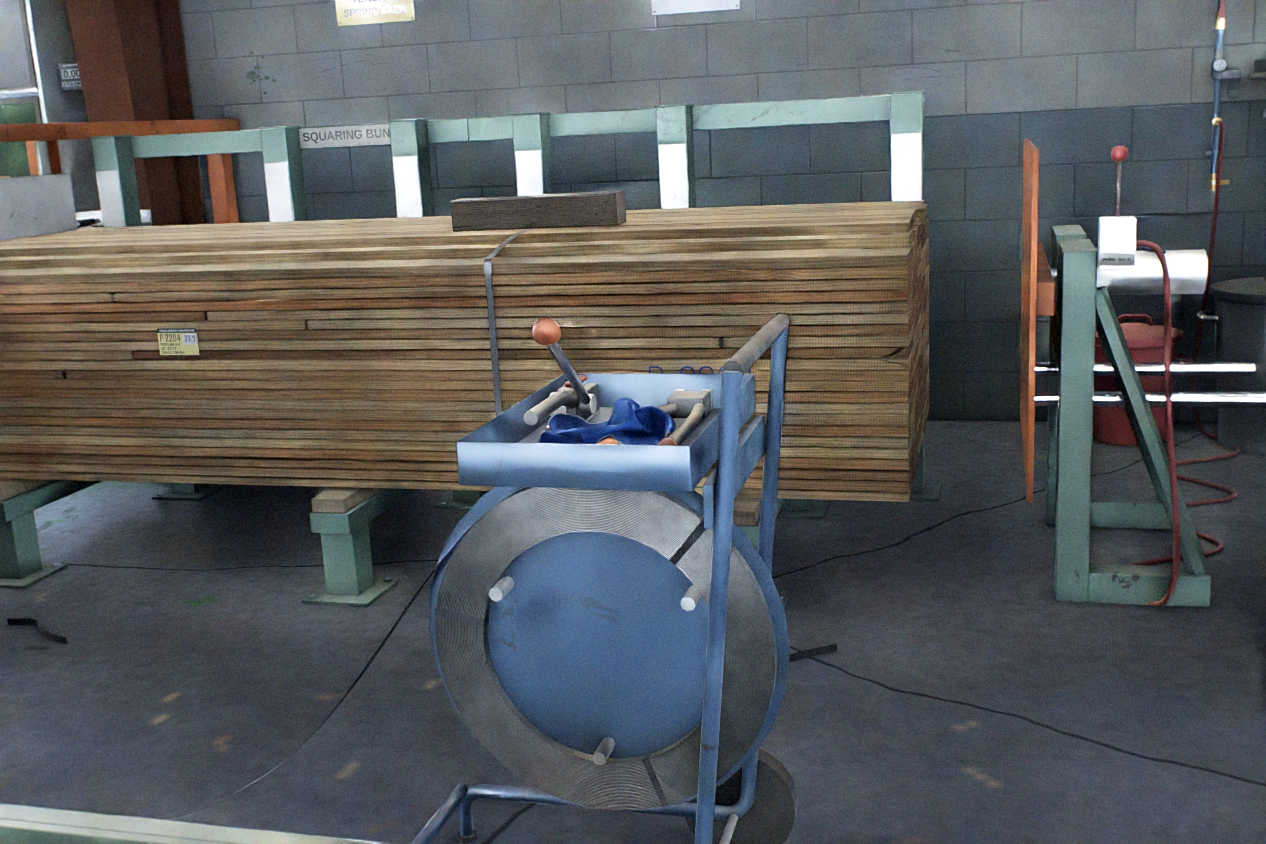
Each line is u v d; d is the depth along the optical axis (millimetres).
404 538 4204
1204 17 4822
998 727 2727
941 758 2610
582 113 4456
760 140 5340
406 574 3861
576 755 2217
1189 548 3297
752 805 2237
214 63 5887
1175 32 4858
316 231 4133
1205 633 3145
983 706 2826
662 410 1917
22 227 4599
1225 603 3323
